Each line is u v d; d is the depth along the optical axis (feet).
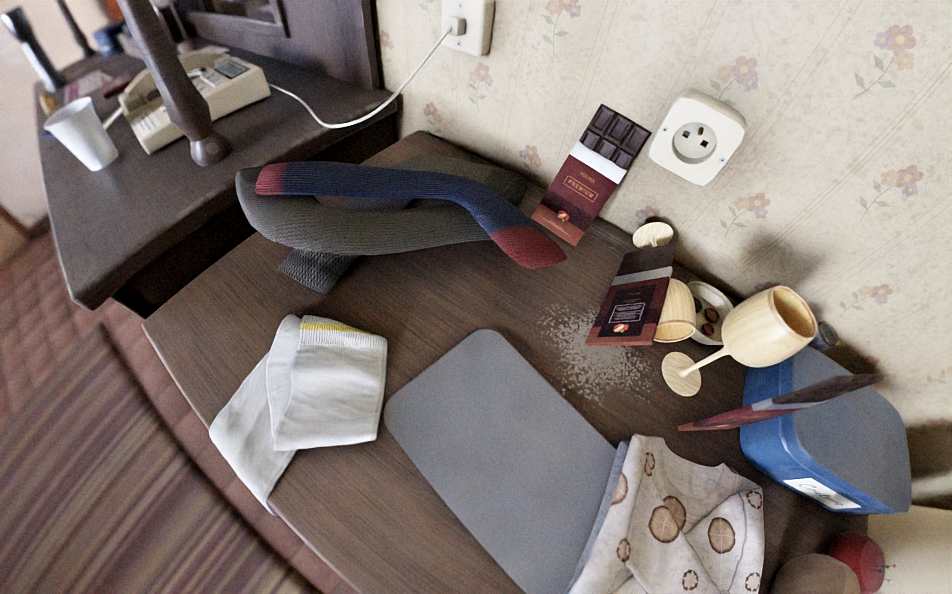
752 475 0.752
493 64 1.074
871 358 0.859
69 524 2.003
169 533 2.287
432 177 1.059
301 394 0.752
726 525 0.645
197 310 0.860
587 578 0.545
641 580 0.560
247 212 0.811
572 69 0.932
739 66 0.650
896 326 0.733
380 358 0.843
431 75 1.261
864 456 0.595
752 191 0.845
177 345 0.790
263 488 0.630
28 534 1.759
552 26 0.863
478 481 0.699
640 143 0.947
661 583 0.559
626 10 0.717
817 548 0.626
